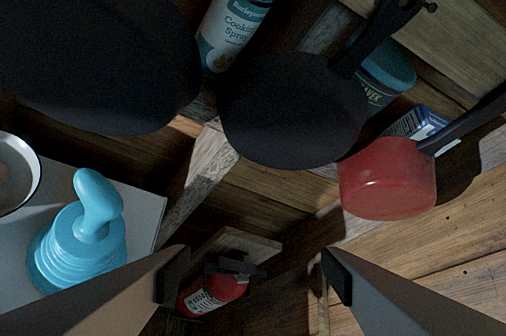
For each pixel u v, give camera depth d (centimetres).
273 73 35.9
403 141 45.2
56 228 40.7
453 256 51.7
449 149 63.0
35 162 49.7
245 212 97.7
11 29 31.4
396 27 31.8
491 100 37.6
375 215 51.3
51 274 44.4
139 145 76.7
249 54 55.8
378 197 46.2
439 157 64.4
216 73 46.0
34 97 40.1
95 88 37.3
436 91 59.4
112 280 6.8
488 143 56.4
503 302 43.1
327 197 88.7
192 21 51.8
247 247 76.4
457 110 62.3
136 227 58.0
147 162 81.5
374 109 45.6
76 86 37.4
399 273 59.3
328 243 84.7
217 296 75.4
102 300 5.6
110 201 35.6
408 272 57.8
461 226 52.3
